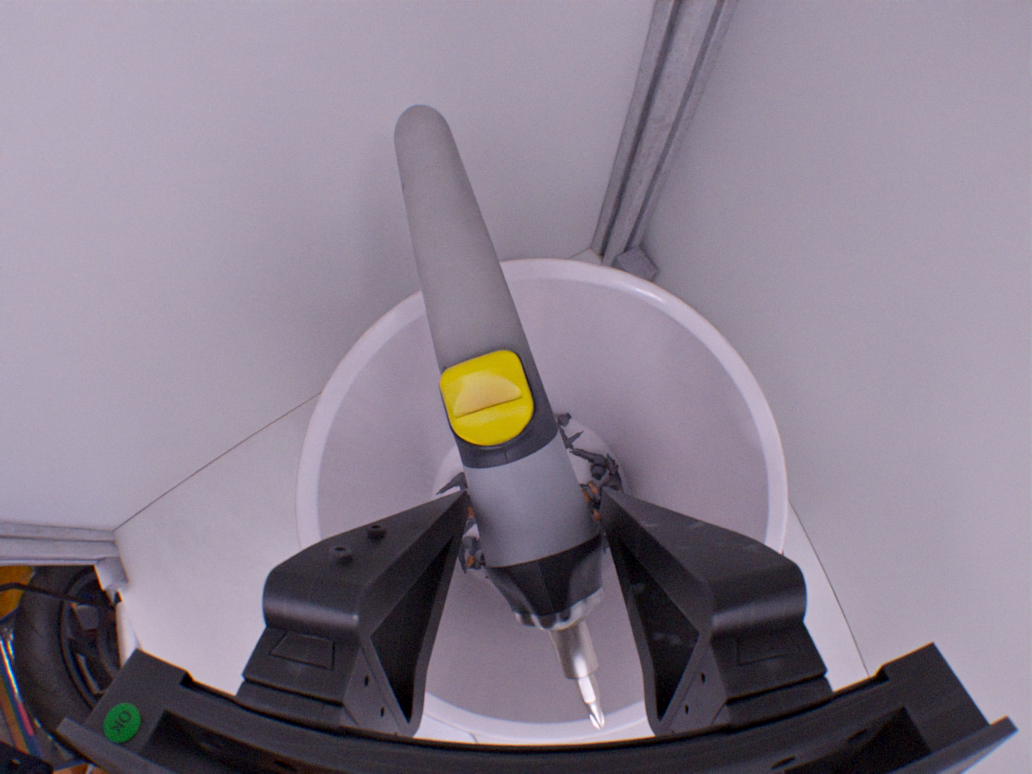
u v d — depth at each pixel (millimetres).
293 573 69
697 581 69
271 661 57
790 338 370
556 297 289
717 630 62
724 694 53
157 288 230
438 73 225
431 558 104
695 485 332
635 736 406
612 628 324
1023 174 106
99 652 583
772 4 186
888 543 328
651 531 96
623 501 122
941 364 216
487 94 261
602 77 292
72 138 111
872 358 282
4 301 134
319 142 225
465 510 139
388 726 70
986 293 160
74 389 230
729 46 243
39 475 255
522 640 339
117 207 162
